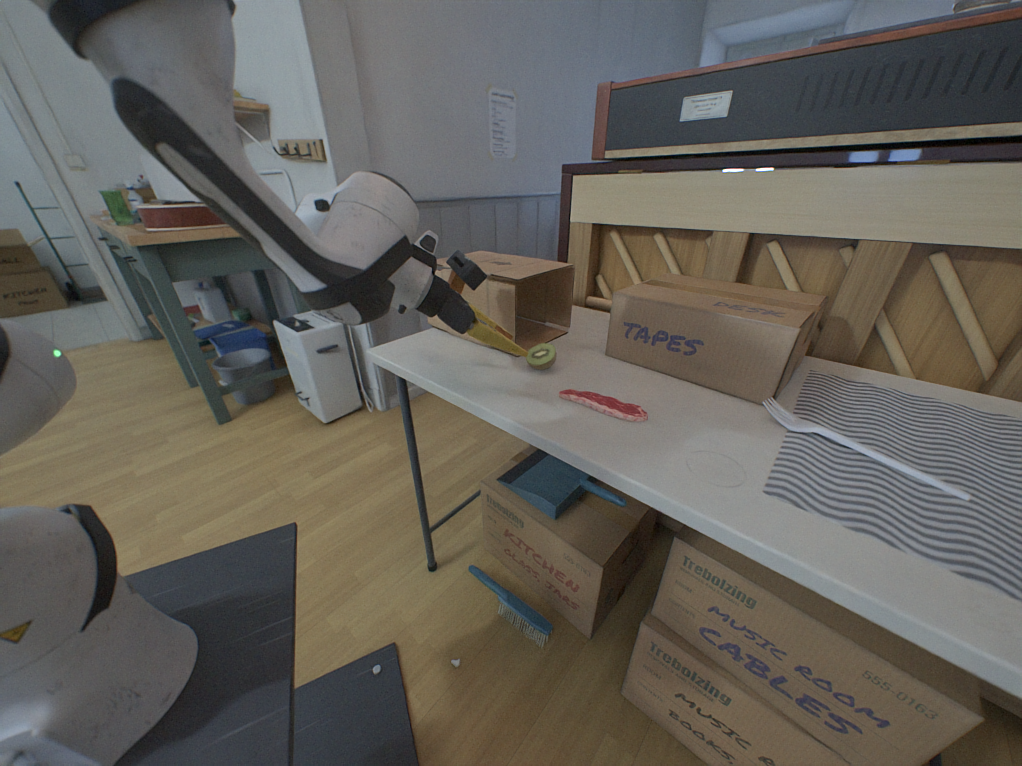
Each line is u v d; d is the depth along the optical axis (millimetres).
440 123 1710
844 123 625
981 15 507
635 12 2496
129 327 2865
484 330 559
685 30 3040
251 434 1800
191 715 375
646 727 816
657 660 736
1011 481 437
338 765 759
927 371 721
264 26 1409
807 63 628
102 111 2456
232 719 372
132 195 2305
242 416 1942
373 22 1386
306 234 350
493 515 1096
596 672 908
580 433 533
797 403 595
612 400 591
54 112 2320
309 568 1165
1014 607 310
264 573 512
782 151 759
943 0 2413
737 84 696
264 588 493
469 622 1016
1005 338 642
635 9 2486
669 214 872
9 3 2098
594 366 726
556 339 854
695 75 732
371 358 810
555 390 644
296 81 1401
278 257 358
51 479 1538
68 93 2337
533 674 906
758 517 397
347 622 1020
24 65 2193
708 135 753
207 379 1770
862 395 615
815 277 781
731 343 590
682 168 820
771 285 836
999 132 531
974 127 543
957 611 308
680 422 554
